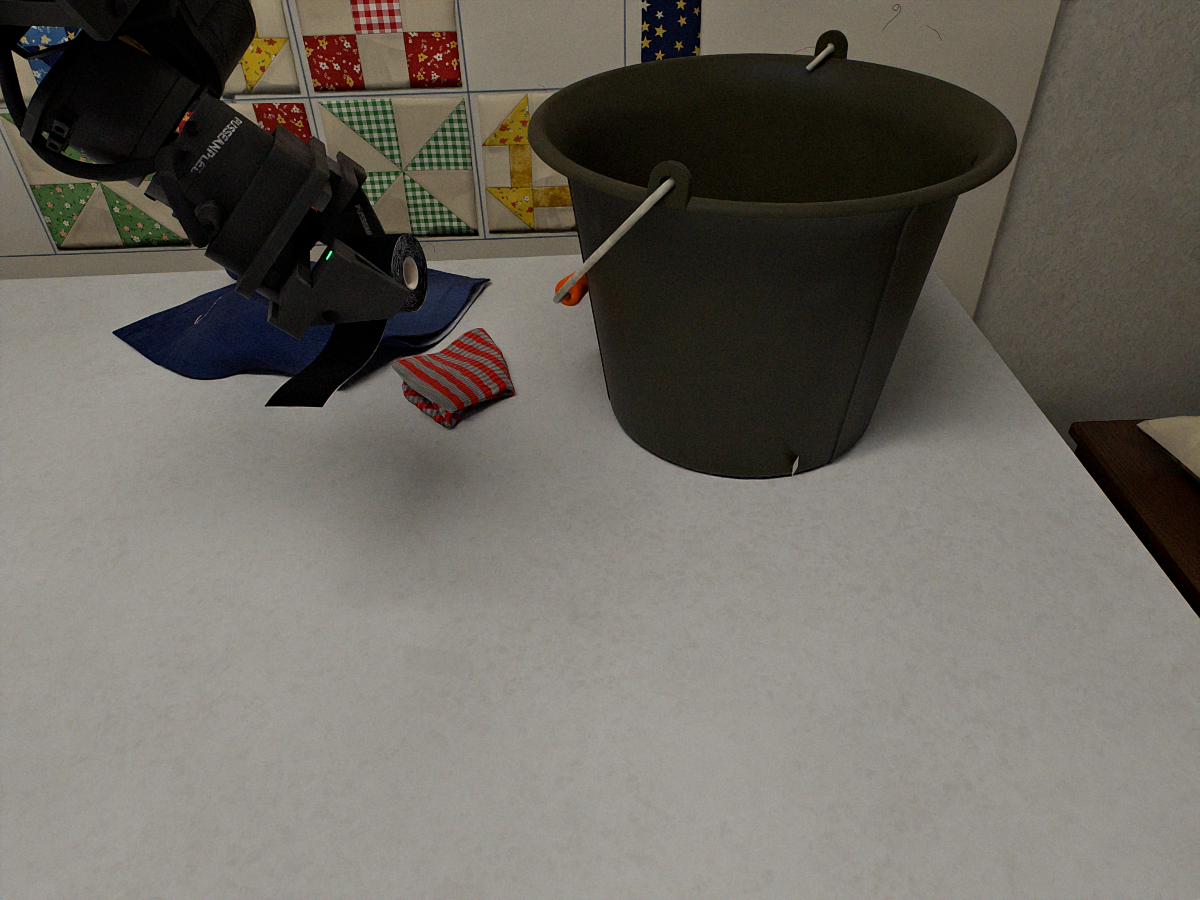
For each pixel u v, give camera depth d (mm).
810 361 571
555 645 536
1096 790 452
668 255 533
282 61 942
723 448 632
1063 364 1258
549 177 1032
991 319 1207
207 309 870
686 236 516
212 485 665
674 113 709
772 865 426
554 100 627
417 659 530
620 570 584
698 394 602
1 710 508
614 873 425
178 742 488
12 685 522
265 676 523
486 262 952
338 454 691
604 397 744
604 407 732
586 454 683
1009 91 987
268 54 937
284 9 913
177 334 840
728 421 612
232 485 664
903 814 445
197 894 422
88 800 462
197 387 772
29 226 1052
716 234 507
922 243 544
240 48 435
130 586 584
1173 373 1273
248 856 436
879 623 543
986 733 480
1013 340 1229
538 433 706
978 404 722
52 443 712
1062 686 503
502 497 645
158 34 397
